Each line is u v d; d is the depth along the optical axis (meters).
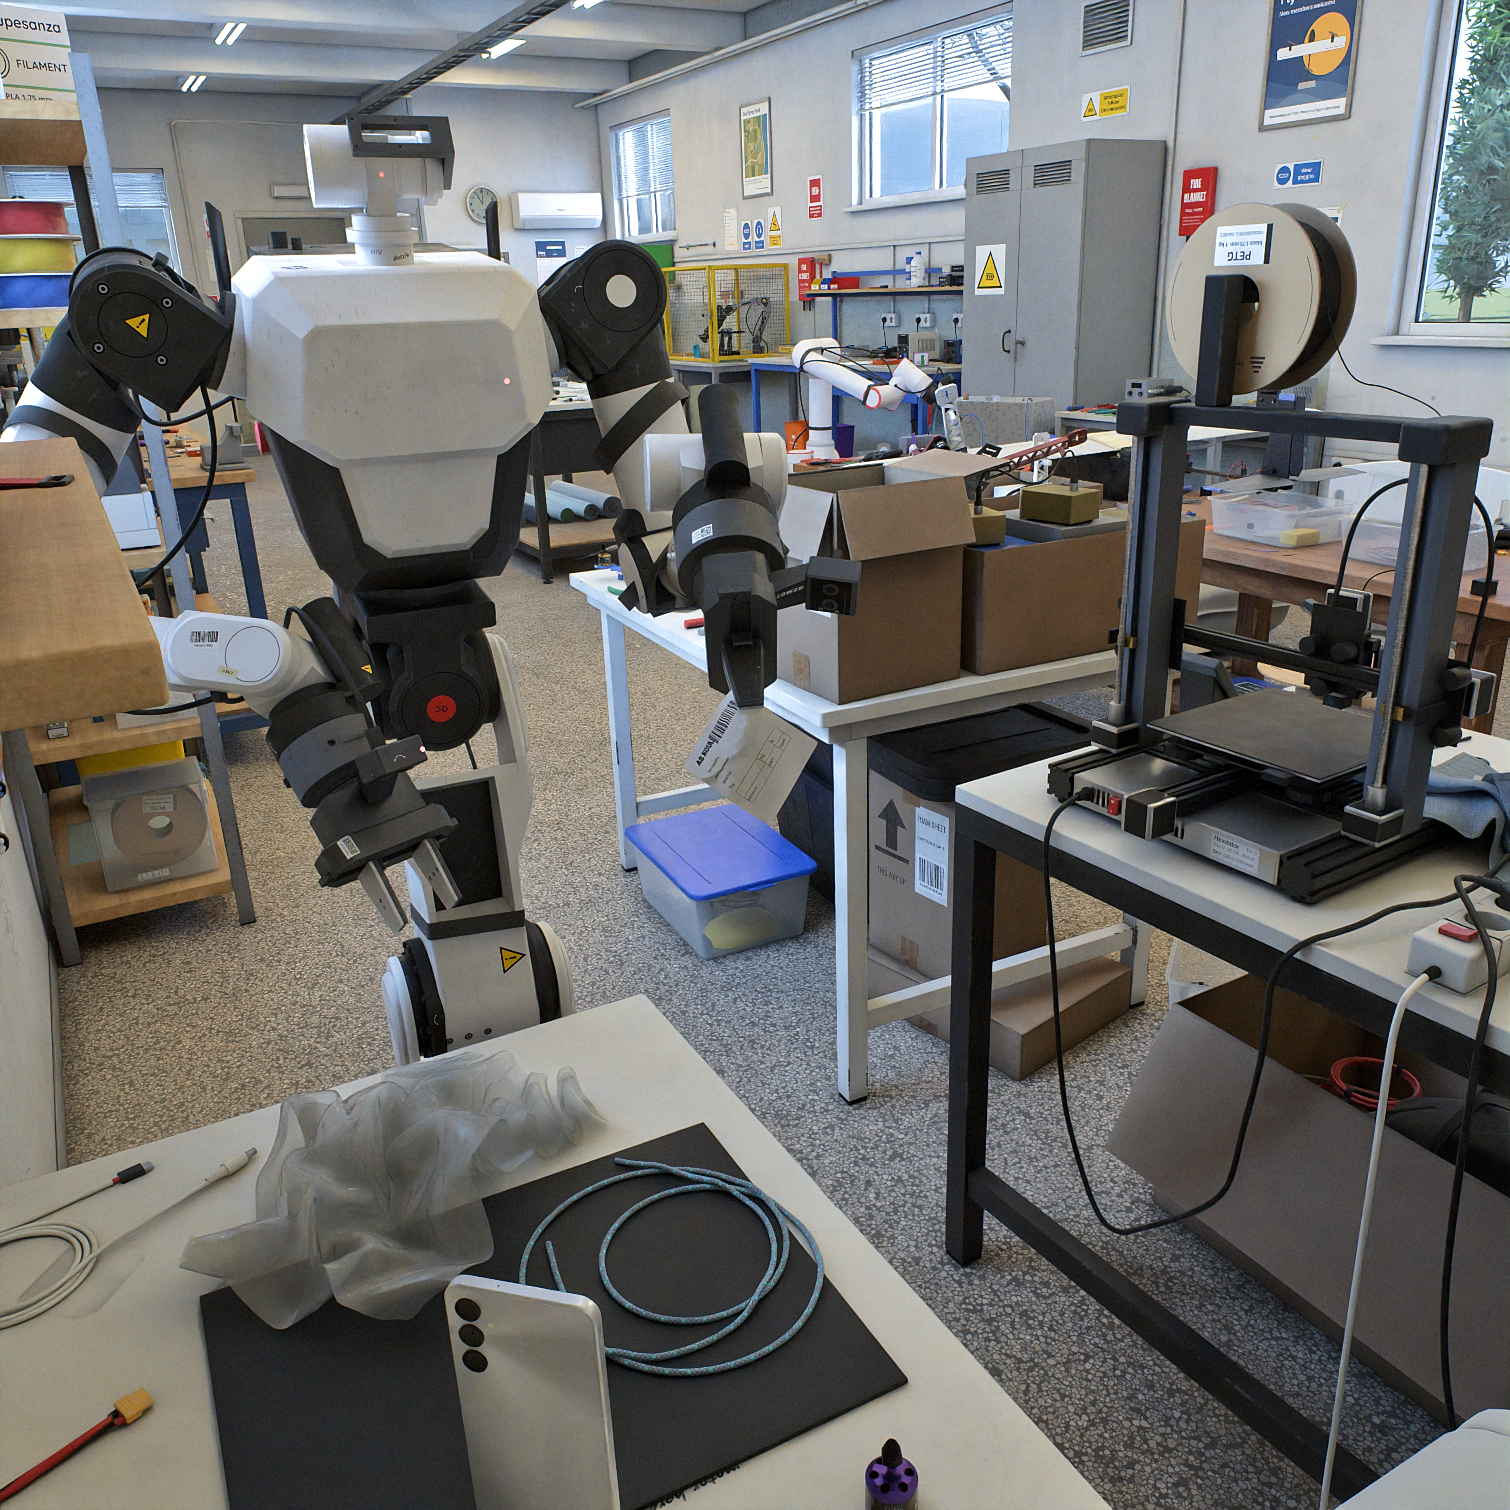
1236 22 5.599
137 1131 2.222
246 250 12.149
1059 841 1.479
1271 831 1.348
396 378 1.124
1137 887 1.389
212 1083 2.352
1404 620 1.235
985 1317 1.763
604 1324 0.789
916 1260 1.870
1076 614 2.120
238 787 3.787
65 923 2.754
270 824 3.510
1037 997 2.356
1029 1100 2.225
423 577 1.252
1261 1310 1.760
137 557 2.617
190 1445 0.720
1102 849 1.427
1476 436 1.178
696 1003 2.562
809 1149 2.118
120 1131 2.224
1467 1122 1.102
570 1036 1.103
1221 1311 1.760
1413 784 1.302
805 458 5.017
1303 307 1.329
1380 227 5.199
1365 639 1.394
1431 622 1.234
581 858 3.235
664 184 10.794
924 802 2.320
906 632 1.972
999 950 2.436
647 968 2.700
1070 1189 2.005
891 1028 2.453
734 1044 2.419
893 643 1.965
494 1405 0.616
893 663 1.976
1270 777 1.371
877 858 2.473
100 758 3.280
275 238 1.263
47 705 0.311
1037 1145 2.109
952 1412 0.724
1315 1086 1.644
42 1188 0.934
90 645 0.314
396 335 1.109
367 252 1.135
